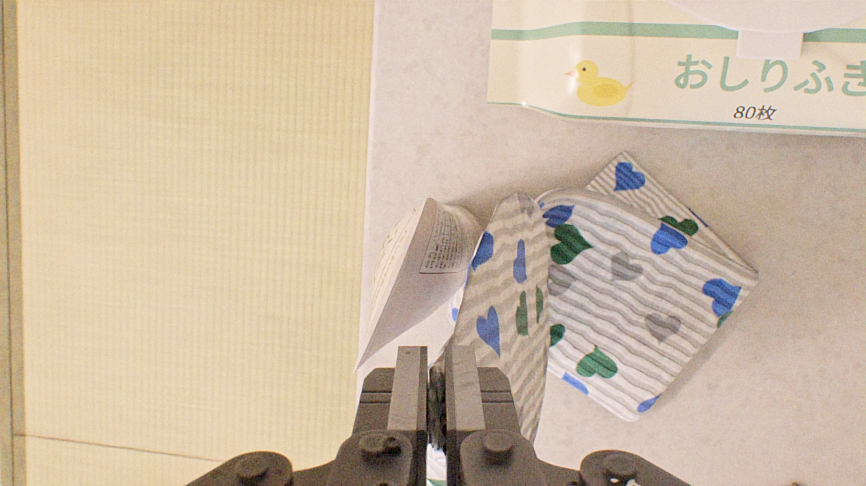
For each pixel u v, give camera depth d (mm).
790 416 271
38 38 1141
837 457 270
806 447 272
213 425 1176
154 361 1179
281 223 1112
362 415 121
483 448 100
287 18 1070
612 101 228
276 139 1096
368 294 293
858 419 267
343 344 1120
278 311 1132
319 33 1065
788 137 259
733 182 264
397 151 284
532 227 210
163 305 1164
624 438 283
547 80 239
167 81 1114
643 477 95
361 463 98
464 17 273
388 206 287
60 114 1151
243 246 1128
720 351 273
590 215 262
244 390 1159
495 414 121
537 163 275
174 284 1156
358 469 97
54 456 1234
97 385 1203
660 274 265
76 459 1228
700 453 279
